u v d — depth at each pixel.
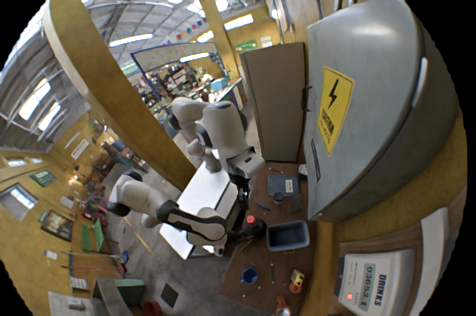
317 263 0.340
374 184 0.101
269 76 0.851
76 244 0.924
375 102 0.060
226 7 2.681
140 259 1.421
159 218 0.298
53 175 1.637
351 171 0.130
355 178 0.117
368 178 0.101
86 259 0.868
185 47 1.647
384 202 0.107
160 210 0.302
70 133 3.247
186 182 1.680
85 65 0.328
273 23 1.618
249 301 0.367
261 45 2.281
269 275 0.435
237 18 3.431
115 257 1.409
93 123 2.286
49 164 1.718
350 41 0.056
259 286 0.409
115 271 1.204
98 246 1.363
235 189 1.493
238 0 2.200
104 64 0.471
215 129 0.239
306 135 0.487
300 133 1.218
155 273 1.207
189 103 0.412
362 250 0.123
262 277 0.439
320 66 0.194
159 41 4.006
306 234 0.411
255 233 0.565
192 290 0.969
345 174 0.149
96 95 0.515
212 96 2.573
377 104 0.058
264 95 1.032
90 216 2.084
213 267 1.131
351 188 0.137
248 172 0.245
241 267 0.511
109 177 5.177
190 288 0.991
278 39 1.962
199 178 1.141
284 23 0.798
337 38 0.079
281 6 0.565
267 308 0.314
